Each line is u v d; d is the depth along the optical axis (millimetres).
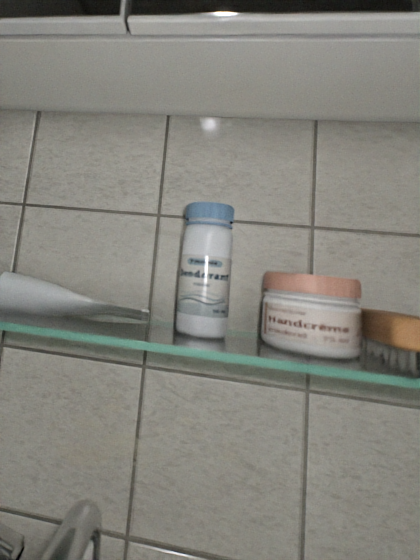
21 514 352
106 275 379
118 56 298
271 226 362
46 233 397
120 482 343
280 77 304
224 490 329
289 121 378
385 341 238
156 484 338
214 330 276
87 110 408
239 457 332
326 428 325
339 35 252
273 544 316
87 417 358
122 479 343
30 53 308
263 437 331
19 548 278
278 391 336
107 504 342
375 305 336
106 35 280
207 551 323
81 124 413
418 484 308
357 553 306
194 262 286
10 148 422
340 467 318
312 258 351
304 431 327
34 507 351
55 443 358
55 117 420
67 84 354
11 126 426
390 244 343
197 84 328
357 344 251
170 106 377
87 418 358
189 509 331
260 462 328
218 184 378
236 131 384
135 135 401
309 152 369
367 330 265
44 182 408
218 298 280
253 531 320
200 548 324
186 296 285
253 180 373
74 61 313
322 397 330
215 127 389
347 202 355
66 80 346
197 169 384
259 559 316
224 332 282
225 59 287
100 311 306
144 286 371
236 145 382
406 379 215
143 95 360
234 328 351
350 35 251
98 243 386
